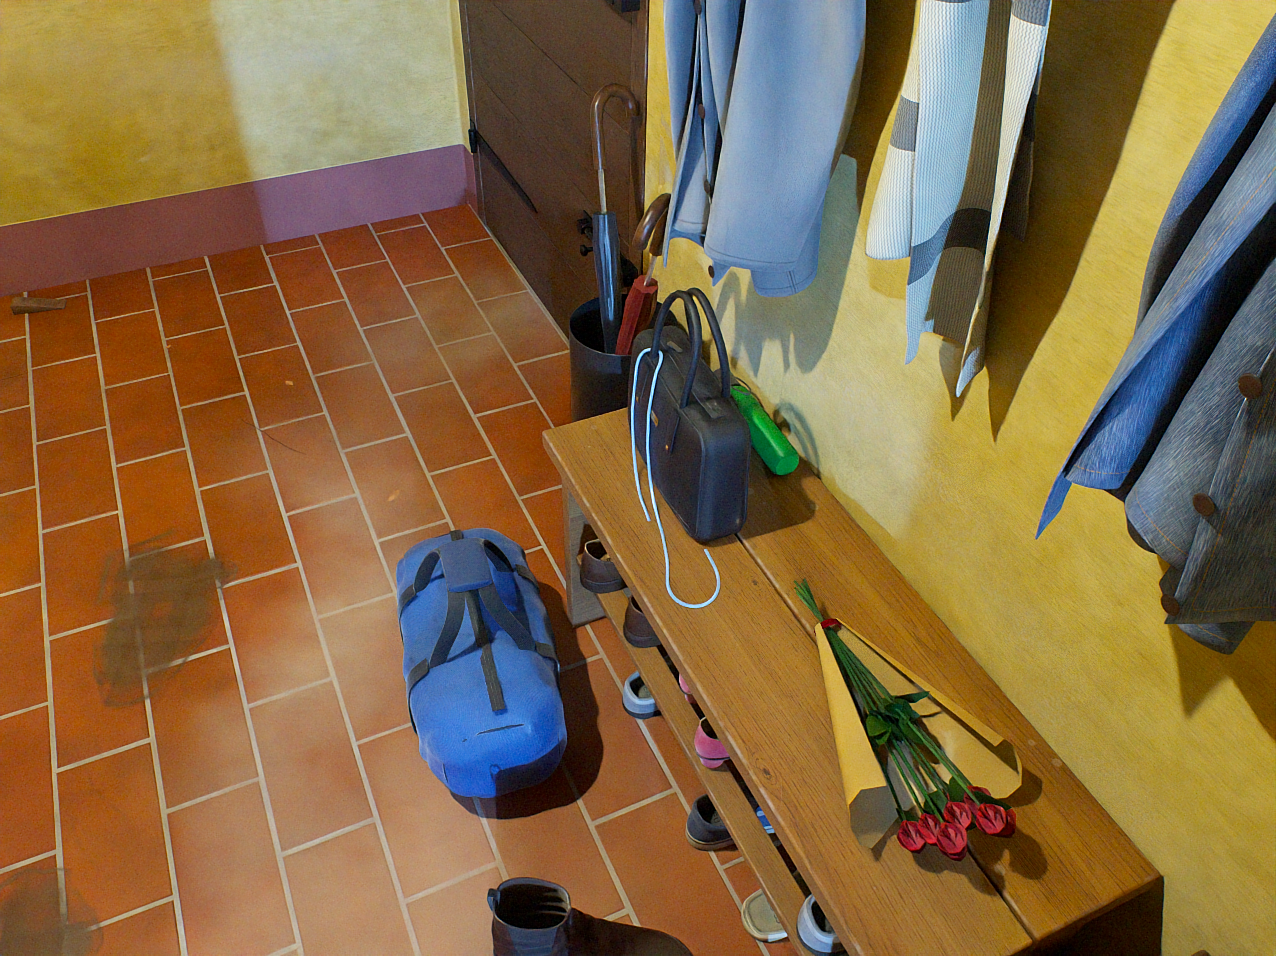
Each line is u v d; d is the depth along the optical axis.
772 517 1.575
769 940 1.558
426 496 2.258
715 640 1.401
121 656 1.931
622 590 1.802
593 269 2.355
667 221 1.472
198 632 1.975
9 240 2.722
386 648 1.955
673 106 1.375
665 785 1.753
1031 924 1.123
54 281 2.836
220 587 2.061
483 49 2.655
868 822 1.186
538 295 2.812
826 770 1.258
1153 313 0.748
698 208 1.411
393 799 1.726
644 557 1.510
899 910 1.132
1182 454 0.763
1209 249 0.694
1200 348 0.748
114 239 2.834
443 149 3.074
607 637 1.982
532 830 1.689
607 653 1.954
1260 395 0.695
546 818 1.705
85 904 1.588
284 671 1.913
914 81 0.984
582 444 1.692
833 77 1.218
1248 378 0.687
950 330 1.240
